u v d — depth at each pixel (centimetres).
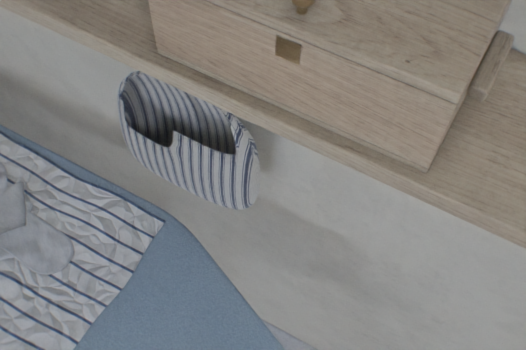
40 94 142.2
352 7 54.8
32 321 107.5
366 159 60.4
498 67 56.6
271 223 133.1
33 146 126.4
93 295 110.1
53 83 134.3
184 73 65.7
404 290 125.9
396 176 59.7
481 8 55.0
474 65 51.6
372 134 59.1
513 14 65.3
